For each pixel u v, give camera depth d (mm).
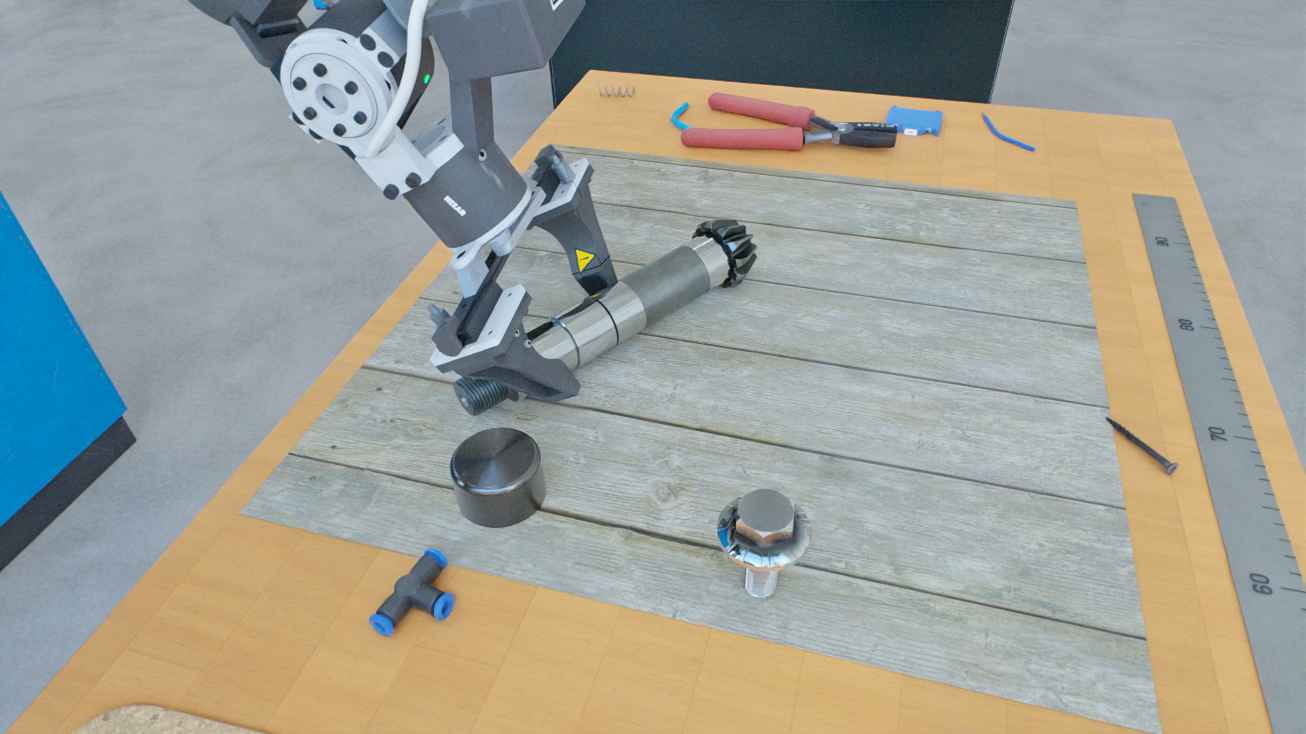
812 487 446
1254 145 2537
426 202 438
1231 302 556
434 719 356
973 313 554
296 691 368
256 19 416
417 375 524
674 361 527
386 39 386
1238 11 3399
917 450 464
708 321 556
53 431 1524
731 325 552
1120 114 2723
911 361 520
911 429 476
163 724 355
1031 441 466
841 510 433
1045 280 580
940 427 476
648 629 385
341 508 444
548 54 367
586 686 365
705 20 2036
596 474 457
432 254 629
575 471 459
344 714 359
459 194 434
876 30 2171
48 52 3445
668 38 2039
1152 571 401
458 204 437
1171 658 367
